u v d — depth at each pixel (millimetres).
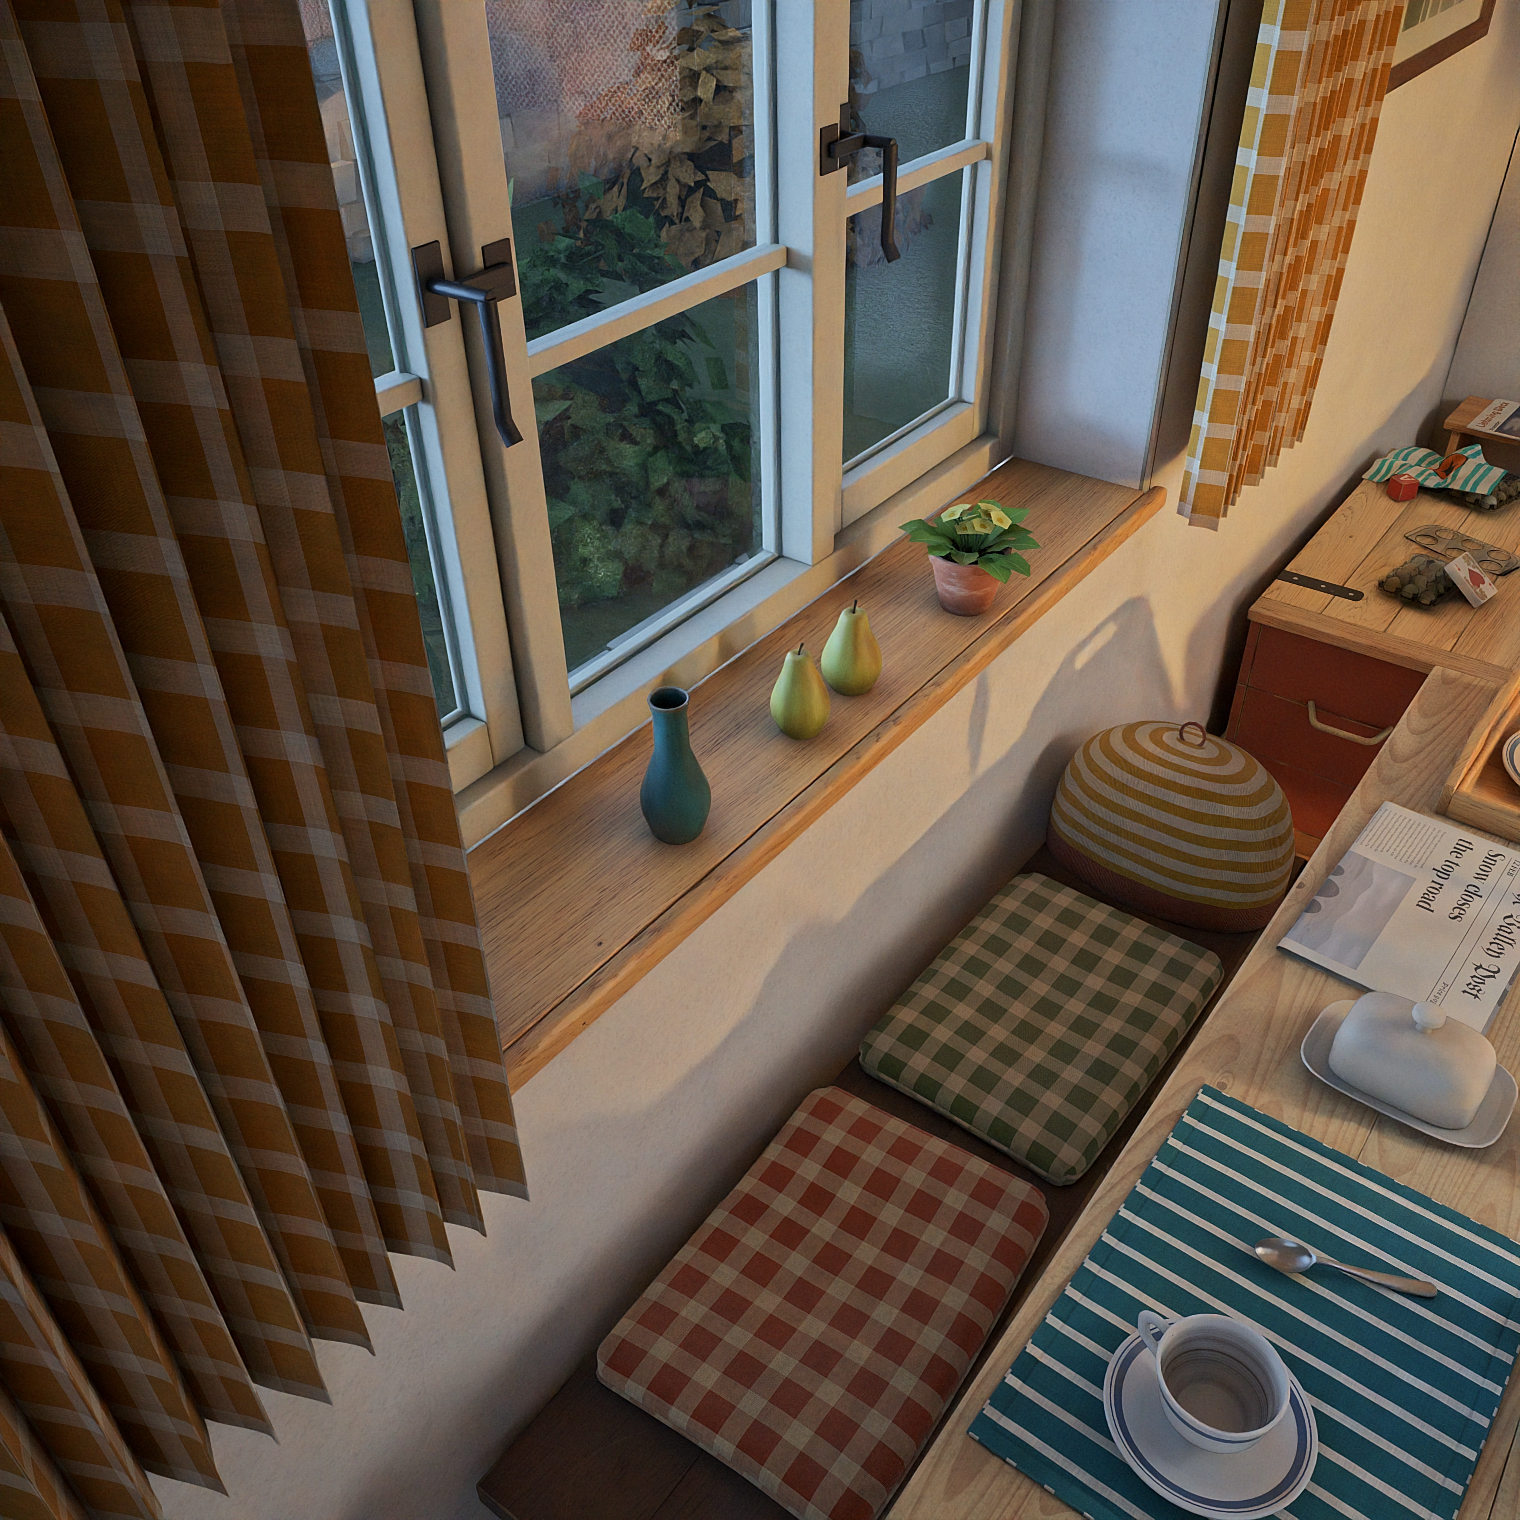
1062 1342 1032
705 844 1288
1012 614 1609
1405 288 2672
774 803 1335
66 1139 677
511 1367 1287
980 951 1742
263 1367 838
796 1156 1497
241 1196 721
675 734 1221
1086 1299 1060
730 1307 1358
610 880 1250
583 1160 1260
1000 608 1620
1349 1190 1133
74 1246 667
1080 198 1716
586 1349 1402
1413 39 2102
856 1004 1668
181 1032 704
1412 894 1408
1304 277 1715
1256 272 1540
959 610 1601
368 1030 781
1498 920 1374
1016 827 1920
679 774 1241
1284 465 2403
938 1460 966
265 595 606
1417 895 1407
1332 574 2512
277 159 557
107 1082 631
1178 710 2405
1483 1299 1053
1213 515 1716
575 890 1240
